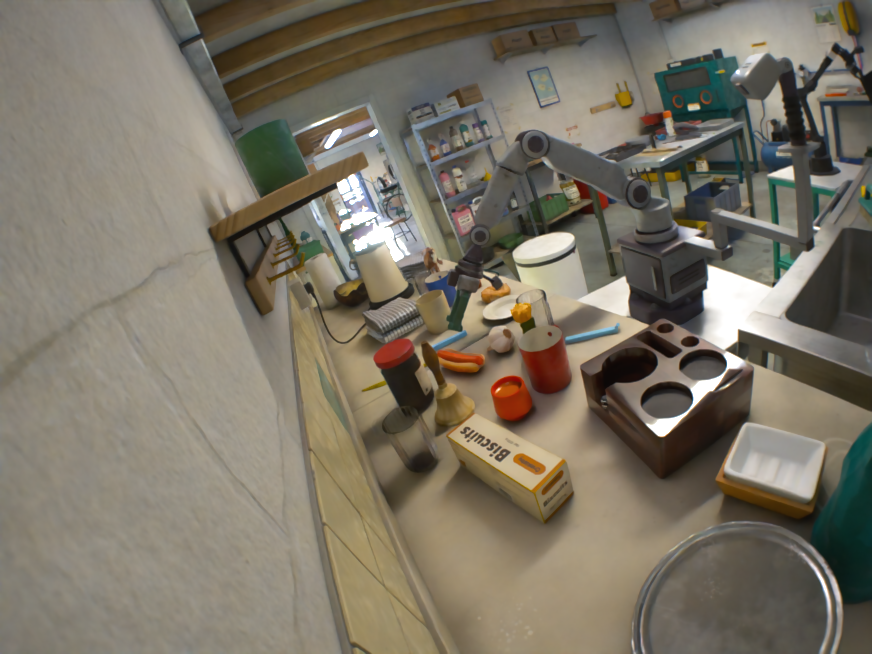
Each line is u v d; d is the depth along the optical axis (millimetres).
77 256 120
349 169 431
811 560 195
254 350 363
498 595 392
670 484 416
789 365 543
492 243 4362
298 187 417
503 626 354
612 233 3635
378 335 1165
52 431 74
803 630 156
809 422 362
